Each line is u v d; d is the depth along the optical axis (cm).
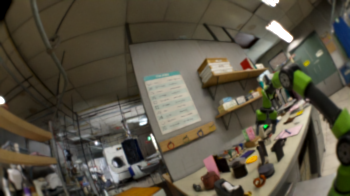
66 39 94.4
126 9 112.3
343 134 7.7
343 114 8.3
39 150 196.0
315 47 218.2
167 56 129.3
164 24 164.5
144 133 758.2
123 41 160.8
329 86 202.0
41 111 146.0
